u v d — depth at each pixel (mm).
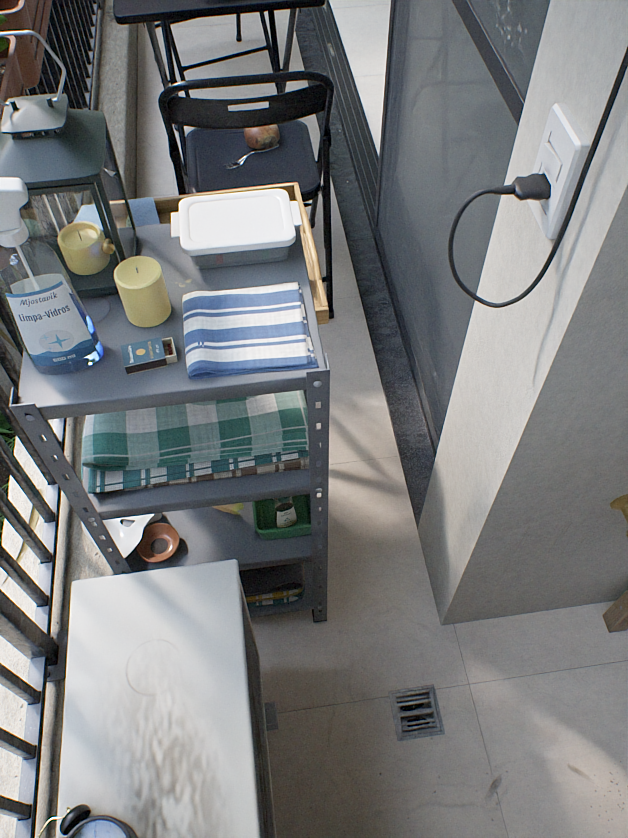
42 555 1457
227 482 1120
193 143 1981
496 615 1638
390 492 1844
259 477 1125
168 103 1594
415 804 1431
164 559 1312
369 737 1504
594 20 658
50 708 1379
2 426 5292
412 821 1413
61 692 1397
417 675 1577
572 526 1267
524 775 1459
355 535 1775
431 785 1450
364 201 2518
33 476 1682
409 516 1804
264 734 1405
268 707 1478
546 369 864
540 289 853
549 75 762
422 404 2000
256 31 3229
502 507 1160
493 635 1627
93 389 876
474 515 1254
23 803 1194
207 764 940
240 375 887
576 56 699
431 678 1573
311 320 940
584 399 923
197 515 1387
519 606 1607
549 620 1646
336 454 1913
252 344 911
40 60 1282
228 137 2003
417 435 1942
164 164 2660
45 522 1536
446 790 1445
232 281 983
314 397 919
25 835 1199
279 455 1127
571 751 1485
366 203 2507
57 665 1420
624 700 1543
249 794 919
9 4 1430
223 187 1870
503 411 1037
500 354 1020
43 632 1362
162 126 2803
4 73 1028
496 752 1485
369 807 1428
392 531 1780
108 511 1093
